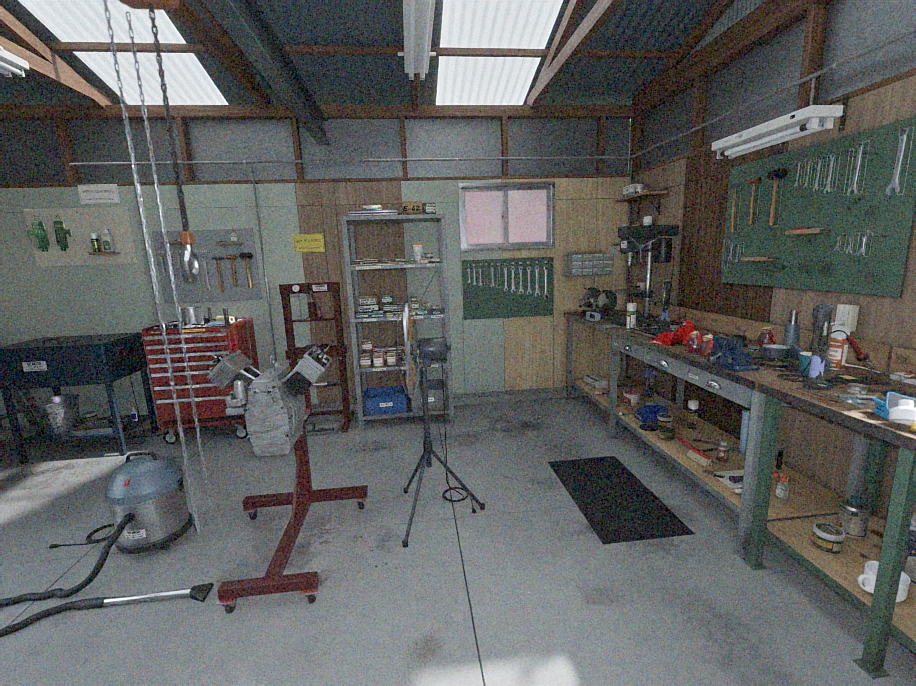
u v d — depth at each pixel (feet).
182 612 6.069
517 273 13.349
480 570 6.665
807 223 7.467
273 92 11.809
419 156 12.662
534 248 13.233
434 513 8.185
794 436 8.031
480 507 8.253
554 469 9.652
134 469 7.109
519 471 9.642
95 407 12.710
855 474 6.736
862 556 5.755
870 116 6.410
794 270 7.773
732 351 6.758
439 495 8.794
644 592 6.122
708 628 5.508
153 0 3.838
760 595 5.995
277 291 12.670
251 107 11.663
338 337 12.207
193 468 10.352
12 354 10.376
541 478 9.309
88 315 12.202
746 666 4.993
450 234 12.926
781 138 7.119
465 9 9.543
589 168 13.298
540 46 10.785
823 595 5.956
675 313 11.334
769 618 5.622
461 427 12.224
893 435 4.389
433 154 12.696
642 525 7.588
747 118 9.038
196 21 7.819
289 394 6.661
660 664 5.055
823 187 7.143
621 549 7.016
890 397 4.706
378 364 12.078
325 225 12.469
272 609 6.063
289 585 5.981
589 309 13.889
